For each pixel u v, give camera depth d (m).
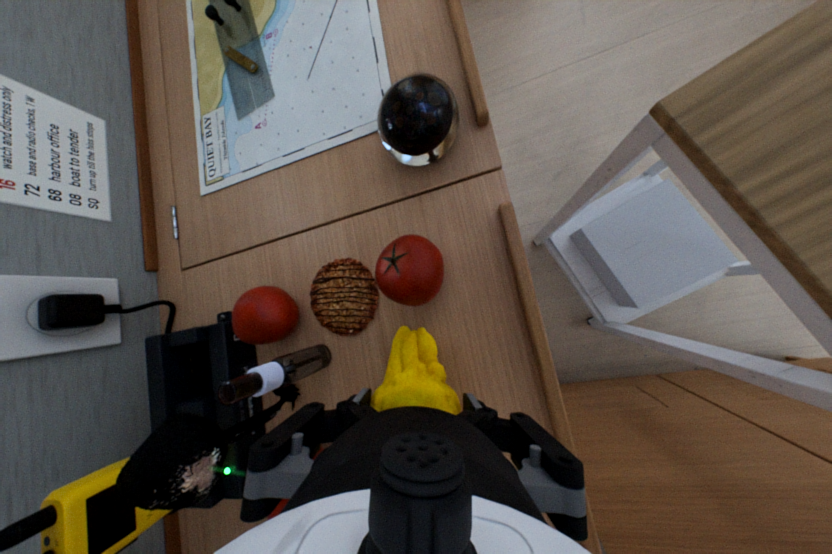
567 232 0.803
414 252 0.200
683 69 0.867
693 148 0.247
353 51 0.288
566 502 0.095
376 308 0.263
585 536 0.092
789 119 0.226
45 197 0.280
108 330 0.298
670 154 0.274
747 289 0.788
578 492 0.095
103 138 0.338
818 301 0.223
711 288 0.812
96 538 0.181
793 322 0.755
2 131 0.263
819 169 0.219
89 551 0.177
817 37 0.224
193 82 0.360
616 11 0.935
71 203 0.298
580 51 0.961
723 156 0.238
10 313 0.240
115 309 0.294
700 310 0.817
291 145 0.305
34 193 0.274
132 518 0.199
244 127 0.328
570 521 0.093
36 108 0.288
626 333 0.640
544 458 0.107
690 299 0.826
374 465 0.050
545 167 0.971
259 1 0.334
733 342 0.790
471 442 0.066
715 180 0.245
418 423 0.069
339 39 0.295
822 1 0.225
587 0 0.964
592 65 0.946
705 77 0.245
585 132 0.940
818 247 0.216
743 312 0.788
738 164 0.234
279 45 0.320
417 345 0.213
